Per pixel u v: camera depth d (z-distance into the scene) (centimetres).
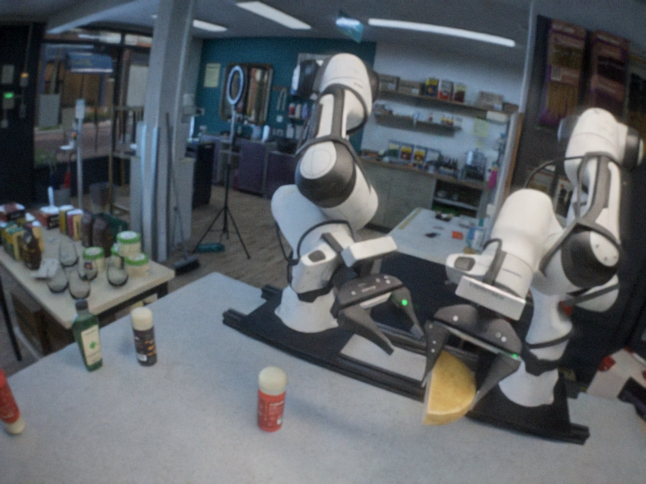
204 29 482.9
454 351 105.1
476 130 444.3
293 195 69.8
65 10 287.6
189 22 266.6
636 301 158.3
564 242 45.6
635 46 128.0
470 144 452.7
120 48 434.6
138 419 67.7
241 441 69.1
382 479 64.4
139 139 319.6
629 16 123.7
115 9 261.8
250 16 391.2
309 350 95.9
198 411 74.5
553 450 71.1
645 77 119.7
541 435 75.7
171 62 253.9
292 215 66.8
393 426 79.2
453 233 208.1
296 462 66.3
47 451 51.0
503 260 49.3
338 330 106.9
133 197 337.8
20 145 339.8
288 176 518.9
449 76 439.1
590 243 41.6
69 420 60.7
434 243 186.2
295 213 66.7
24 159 351.3
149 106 262.6
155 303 111.7
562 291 50.2
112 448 58.3
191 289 124.2
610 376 109.1
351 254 54.6
